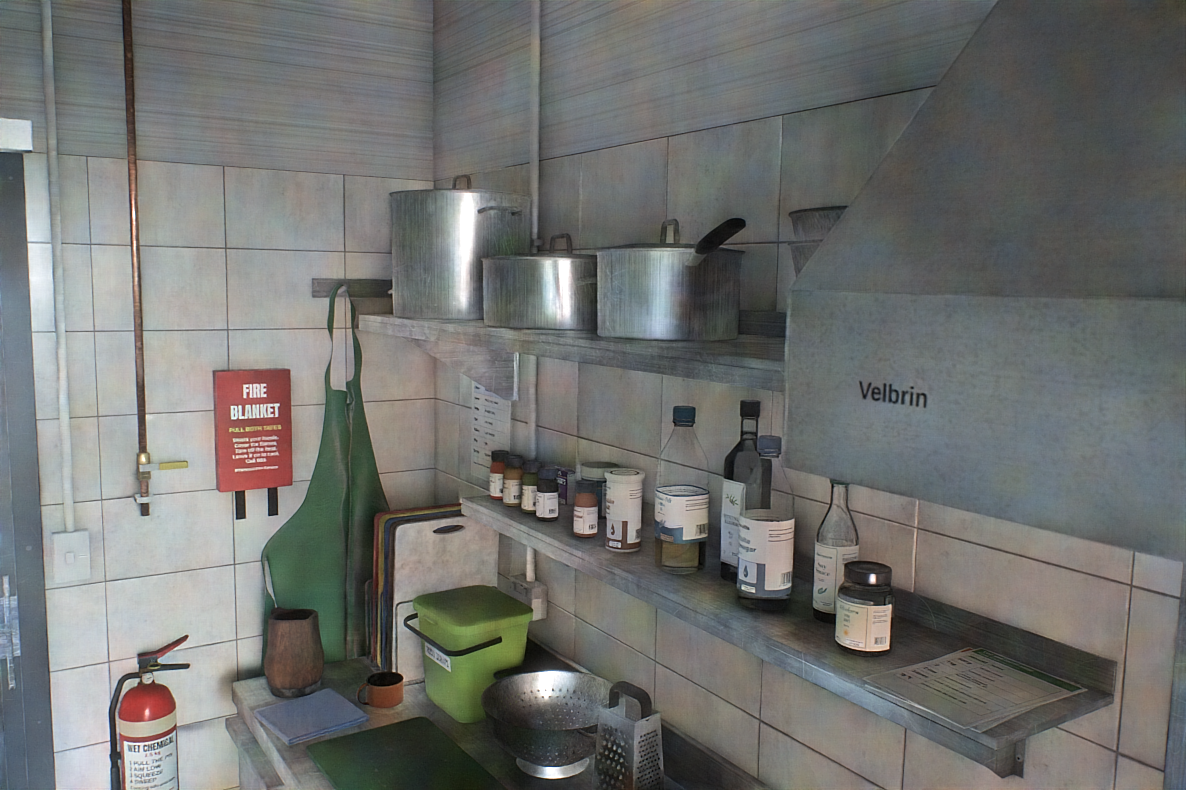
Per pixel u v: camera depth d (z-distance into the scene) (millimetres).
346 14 2509
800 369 698
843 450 667
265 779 1939
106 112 2240
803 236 1096
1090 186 573
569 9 2055
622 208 1928
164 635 2432
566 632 2195
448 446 2687
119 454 2333
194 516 2441
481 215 1992
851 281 662
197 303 2391
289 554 2528
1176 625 1072
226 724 2196
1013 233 589
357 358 2562
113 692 2382
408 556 2225
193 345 2397
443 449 2717
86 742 2361
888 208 693
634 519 1690
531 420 2243
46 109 2161
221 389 2399
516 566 2383
